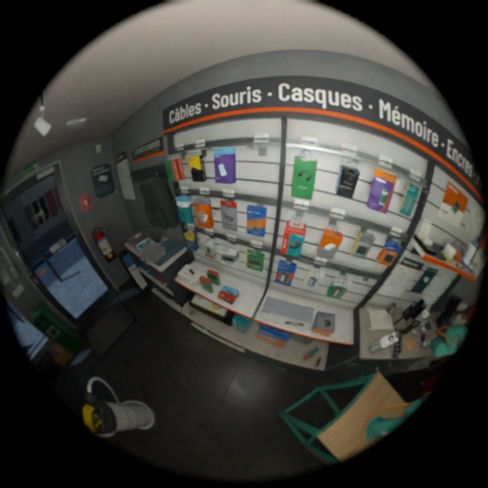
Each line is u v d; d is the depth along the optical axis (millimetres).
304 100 322
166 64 289
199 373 955
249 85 357
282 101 356
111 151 1136
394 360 305
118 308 1424
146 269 1373
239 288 981
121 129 892
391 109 169
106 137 984
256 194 680
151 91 509
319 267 714
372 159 339
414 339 292
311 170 411
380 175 326
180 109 515
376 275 532
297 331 685
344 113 284
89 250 1182
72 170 744
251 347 910
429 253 236
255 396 768
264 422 522
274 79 310
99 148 948
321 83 253
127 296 1635
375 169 342
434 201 226
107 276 1471
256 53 292
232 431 447
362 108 236
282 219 685
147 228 1494
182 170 735
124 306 1480
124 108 582
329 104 290
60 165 571
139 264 1454
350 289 679
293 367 820
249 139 528
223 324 1087
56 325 473
